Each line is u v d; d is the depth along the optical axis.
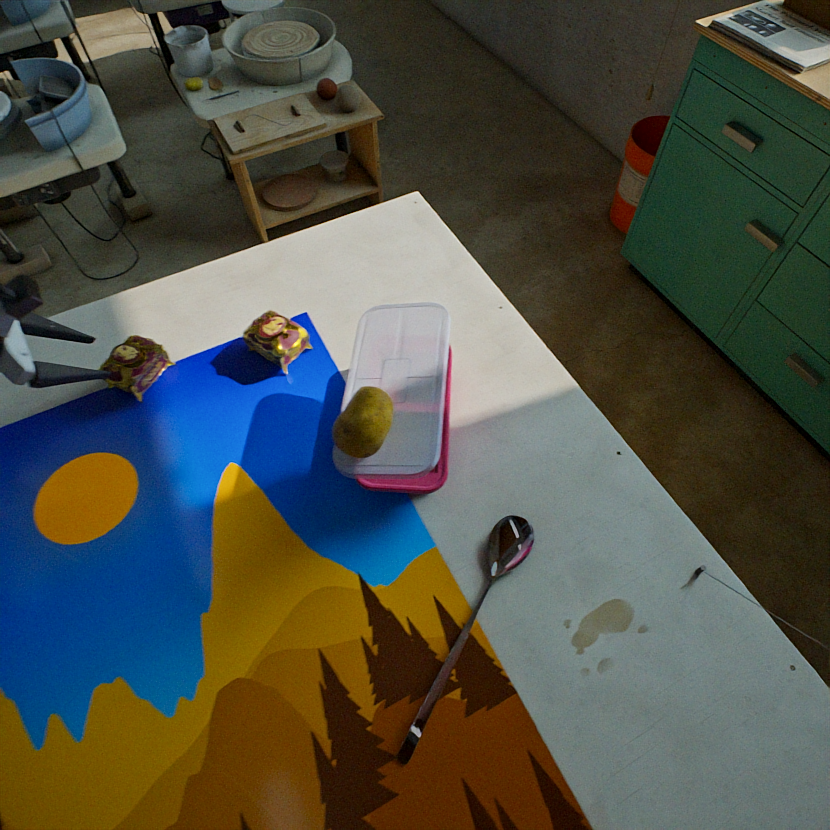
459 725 0.699
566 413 0.948
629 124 2.510
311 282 1.123
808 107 1.346
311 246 1.180
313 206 2.280
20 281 0.732
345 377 0.995
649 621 0.766
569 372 1.982
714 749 0.684
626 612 0.772
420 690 0.721
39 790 0.669
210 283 1.126
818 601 1.549
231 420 0.946
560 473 0.888
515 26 2.933
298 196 2.283
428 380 0.787
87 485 0.885
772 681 0.724
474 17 3.219
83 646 0.756
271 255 1.167
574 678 0.729
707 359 2.004
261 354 1.008
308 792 0.664
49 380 0.800
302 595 0.788
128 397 0.975
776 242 1.537
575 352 2.030
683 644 0.749
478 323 1.059
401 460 0.727
